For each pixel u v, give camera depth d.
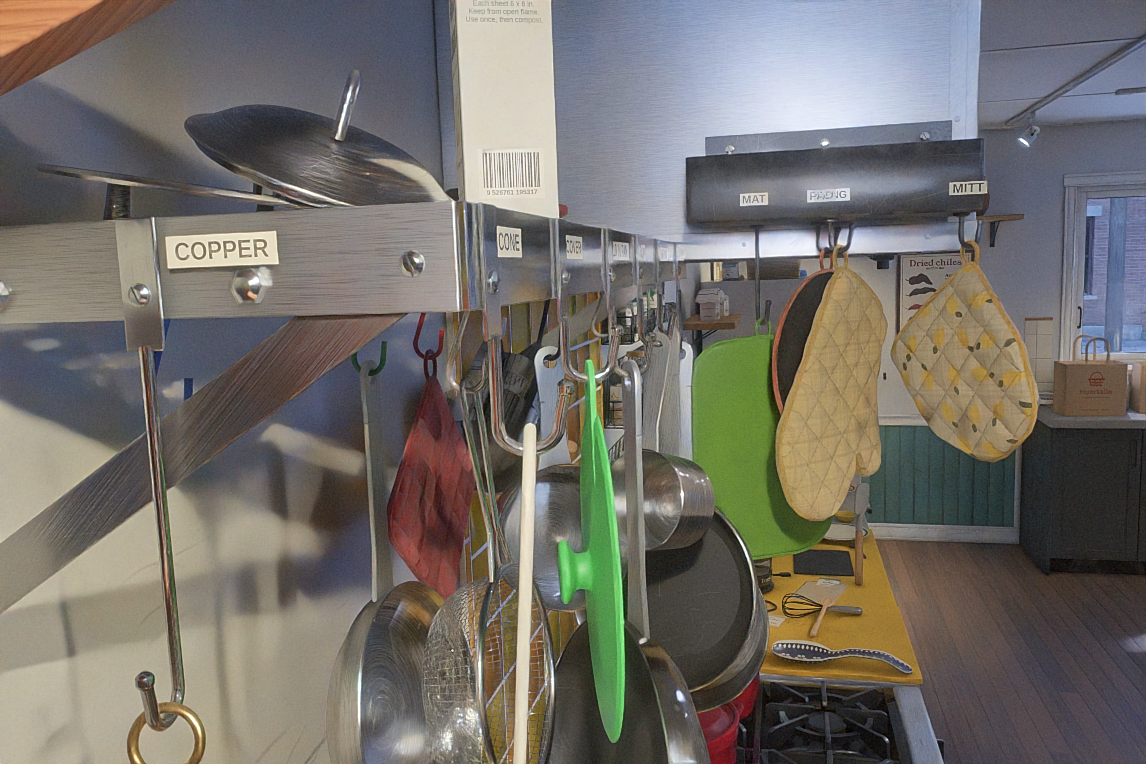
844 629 2.253
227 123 0.372
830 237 0.927
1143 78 4.055
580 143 1.071
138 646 0.591
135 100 0.591
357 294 0.336
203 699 0.656
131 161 0.587
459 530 0.893
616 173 1.065
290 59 0.777
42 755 0.514
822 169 0.904
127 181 0.355
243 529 0.706
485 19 0.486
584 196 1.078
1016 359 0.851
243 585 0.705
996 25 3.029
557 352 0.771
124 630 0.578
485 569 1.242
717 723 1.560
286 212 0.338
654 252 0.789
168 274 0.353
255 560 0.721
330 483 0.841
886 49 0.981
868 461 0.969
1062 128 5.436
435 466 0.832
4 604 0.399
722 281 4.253
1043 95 4.397
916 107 0.981
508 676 1.345
